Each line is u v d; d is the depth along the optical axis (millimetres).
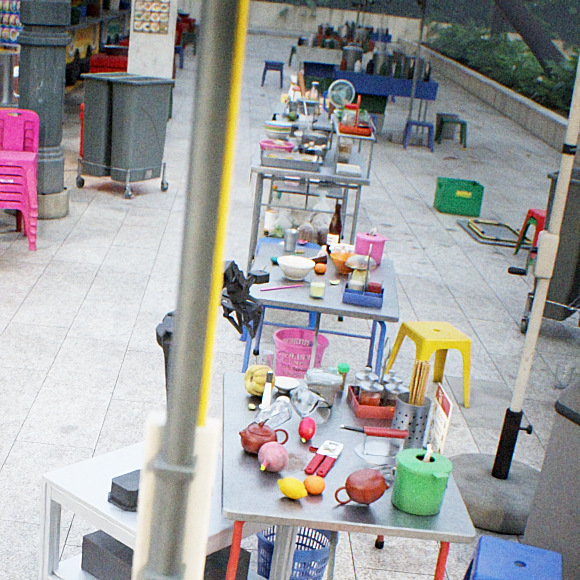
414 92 11872
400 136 11763
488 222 7957
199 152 1067
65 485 2672
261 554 2928
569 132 3051
